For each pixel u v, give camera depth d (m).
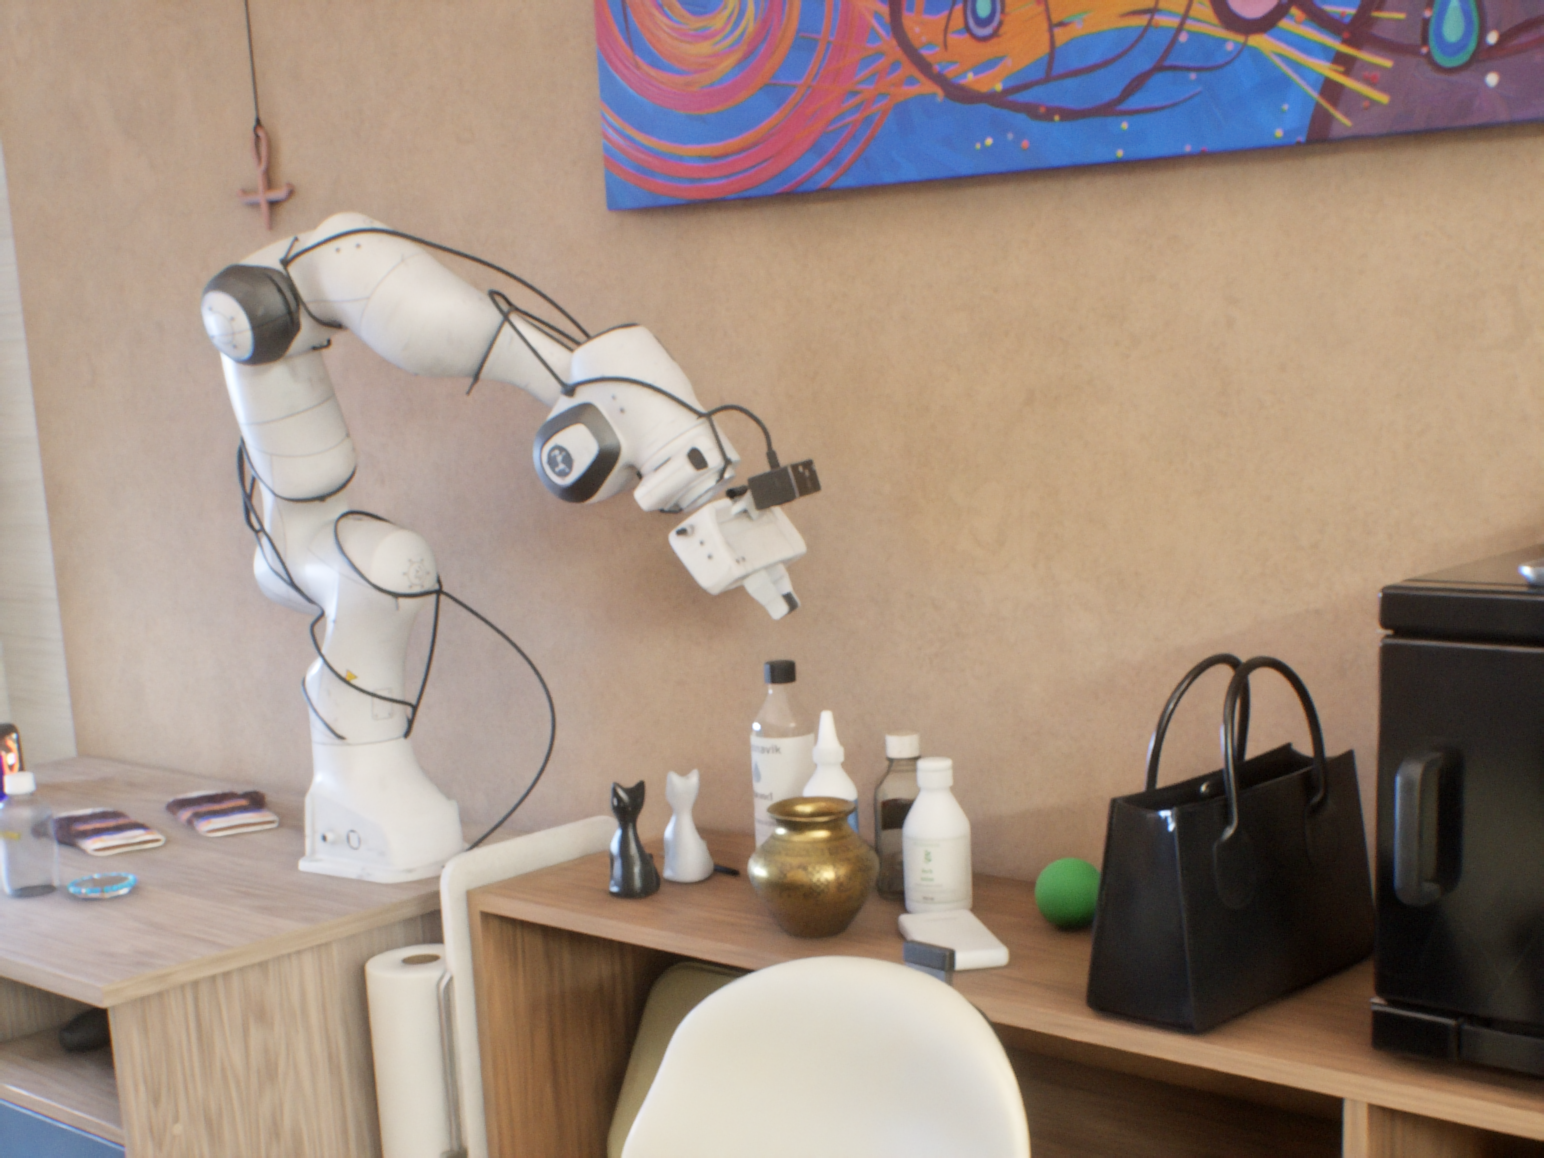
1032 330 2.041
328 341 2.403
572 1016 2.339
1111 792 2.087
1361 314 1.821
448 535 2.660
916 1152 1.481
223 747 3.079
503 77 2.438
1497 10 1.659
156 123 2.886
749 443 2.304
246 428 2.390
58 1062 2.399
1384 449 1.832
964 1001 1.479
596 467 2.120
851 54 2.067
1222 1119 1.990
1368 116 1.743
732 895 2.159
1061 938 1.958
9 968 2.221
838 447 2.225
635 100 2.262
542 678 2.410
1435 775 1.521
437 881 2.435
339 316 2.220
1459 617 1.486
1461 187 1.744
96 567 3.205
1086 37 1.897
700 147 2.216
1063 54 1.916
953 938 1.918
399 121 2.568
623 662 2.500
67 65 2.995
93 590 3.223
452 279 2.199
